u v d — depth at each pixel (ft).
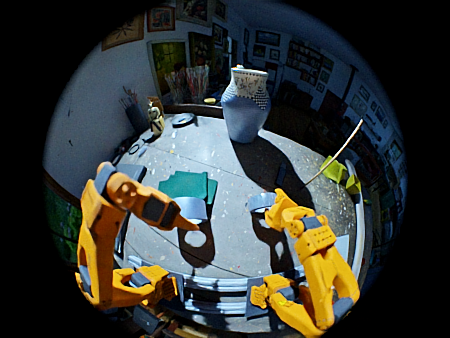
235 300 0.554
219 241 0.895
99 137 1.106
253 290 0.514
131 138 1.761
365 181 3.007
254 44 4.701
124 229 0.821
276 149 1.510
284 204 0.578
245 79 0.775
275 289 0.338
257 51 5.417
